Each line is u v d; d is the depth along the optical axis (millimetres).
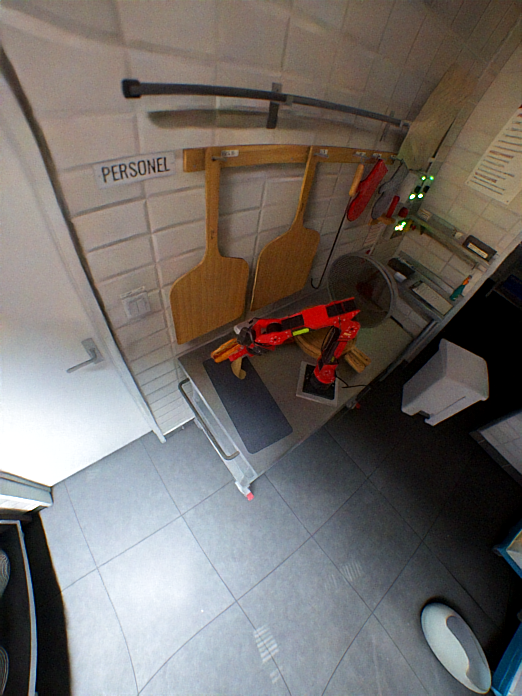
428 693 1040
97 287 675
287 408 1040
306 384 1087
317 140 748
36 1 290
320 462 1759
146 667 987
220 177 665
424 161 1158
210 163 581
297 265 1152
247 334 827
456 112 952
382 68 657
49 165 406
